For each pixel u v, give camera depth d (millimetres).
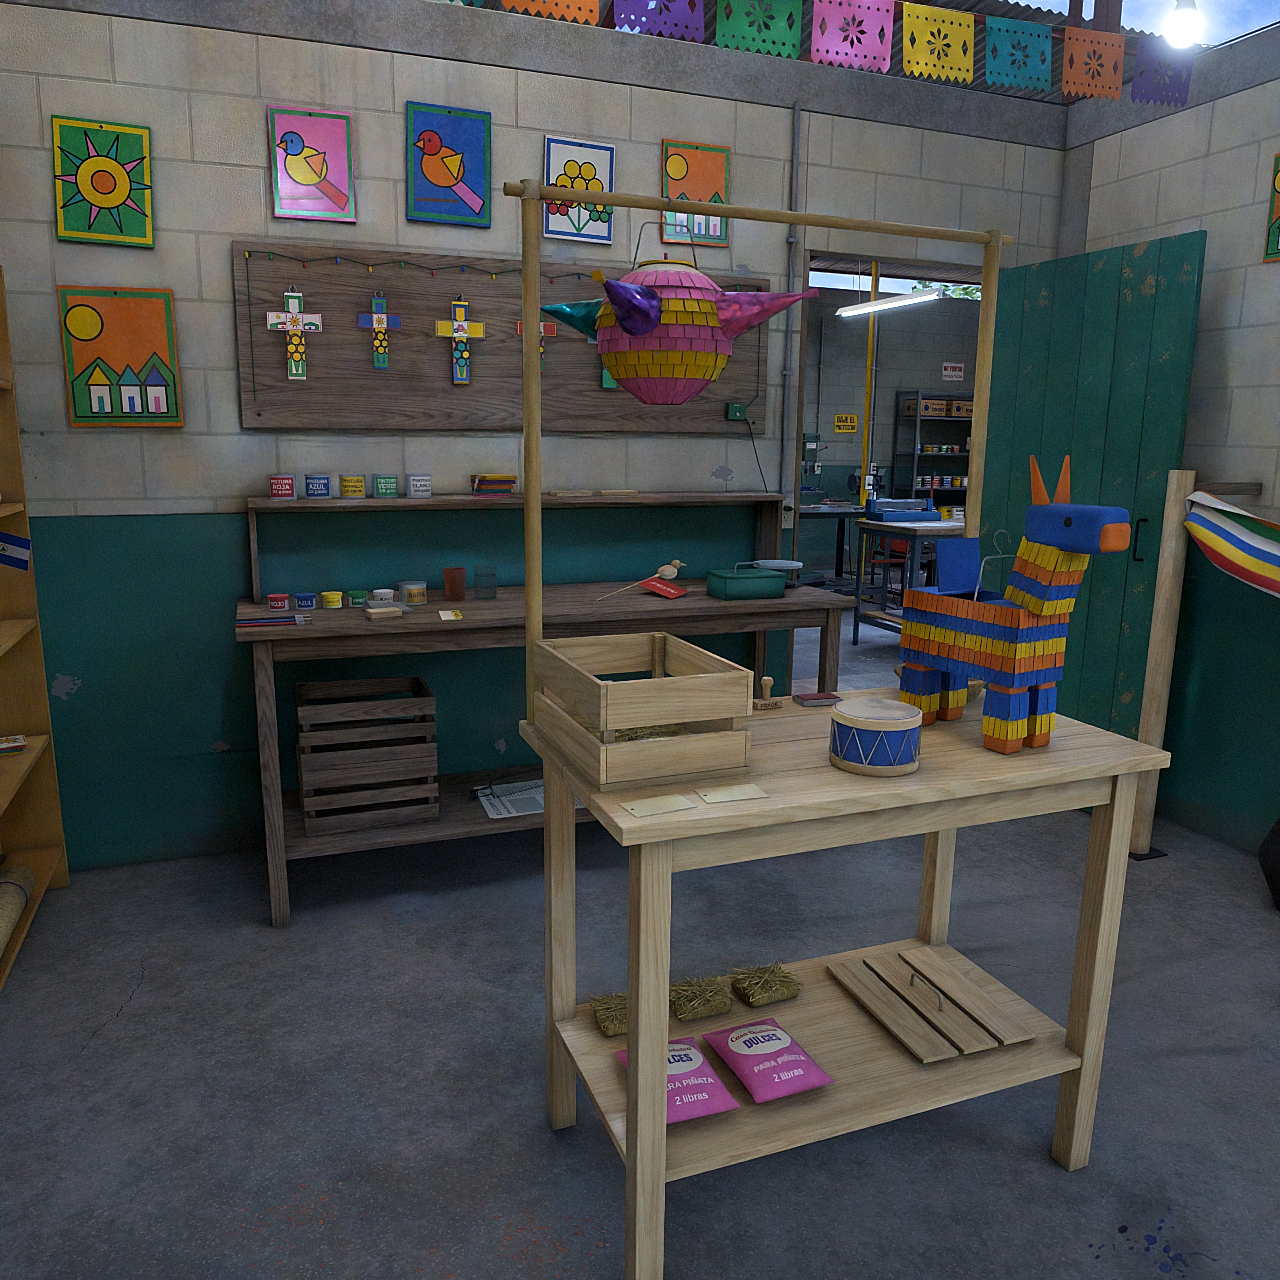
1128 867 3329
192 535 3142
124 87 2842
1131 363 3477
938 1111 2098
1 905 2468
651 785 1556
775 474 3836
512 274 3317
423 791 3072
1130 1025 2414
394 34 3067
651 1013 1496
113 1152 1942
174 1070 2203
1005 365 4032
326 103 3038
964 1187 1880
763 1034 1851
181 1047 2288
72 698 3108
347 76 3043
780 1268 1690
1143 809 3398
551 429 3467
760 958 2725
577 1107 2103
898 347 10871
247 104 2962
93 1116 2045
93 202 2857
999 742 1729
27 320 2869
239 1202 1821
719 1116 1705
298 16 2964
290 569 3269
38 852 3012
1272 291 3236
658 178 3451
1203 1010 2479
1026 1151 1977
